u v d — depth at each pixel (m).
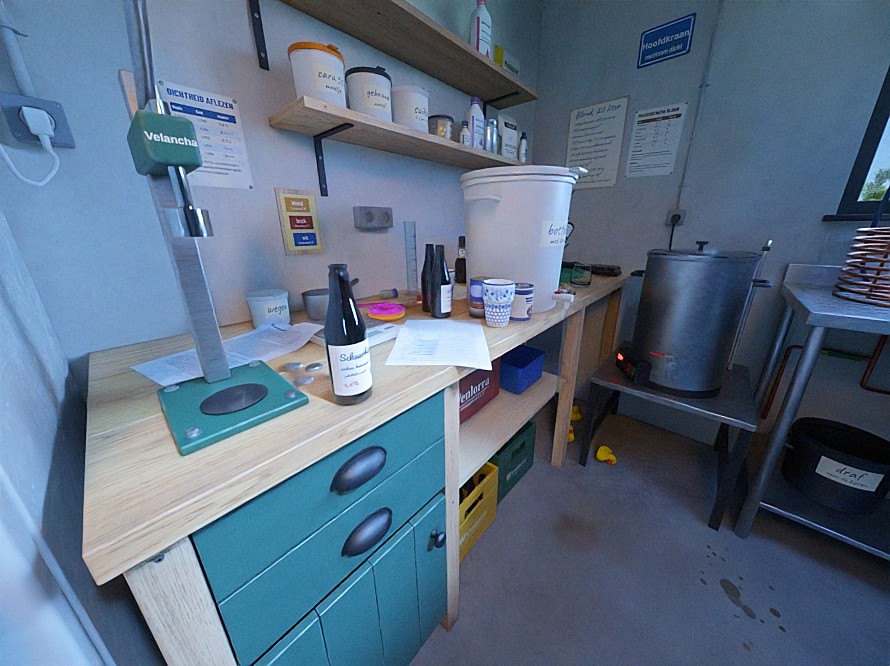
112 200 0.637
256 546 0.384
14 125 0.514
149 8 0.624
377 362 0.596
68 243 0.605
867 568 1.020
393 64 1.053
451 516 0.746
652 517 1.203
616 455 1.528
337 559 0.491
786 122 1.179
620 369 1.348
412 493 0.607
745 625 0.877
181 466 0.339
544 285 0.906
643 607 0.920
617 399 1.790
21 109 0.519
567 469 1.442
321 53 0.725
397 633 0.665
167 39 0.651
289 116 0.742
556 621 0.888
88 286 0.636
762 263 1.090
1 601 0.235
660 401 1.166
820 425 1.166
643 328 1.230
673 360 1.116
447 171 1.346
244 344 0.689
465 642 0.845
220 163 0.756
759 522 1.180
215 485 0.313
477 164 1.332
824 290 1.118
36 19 0.532
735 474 1.067
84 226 0.616
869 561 1.042
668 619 0.891
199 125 0.714
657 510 1.232
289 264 0.926
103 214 0.632
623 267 1.669
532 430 1.362
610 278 1.525
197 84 0.699
